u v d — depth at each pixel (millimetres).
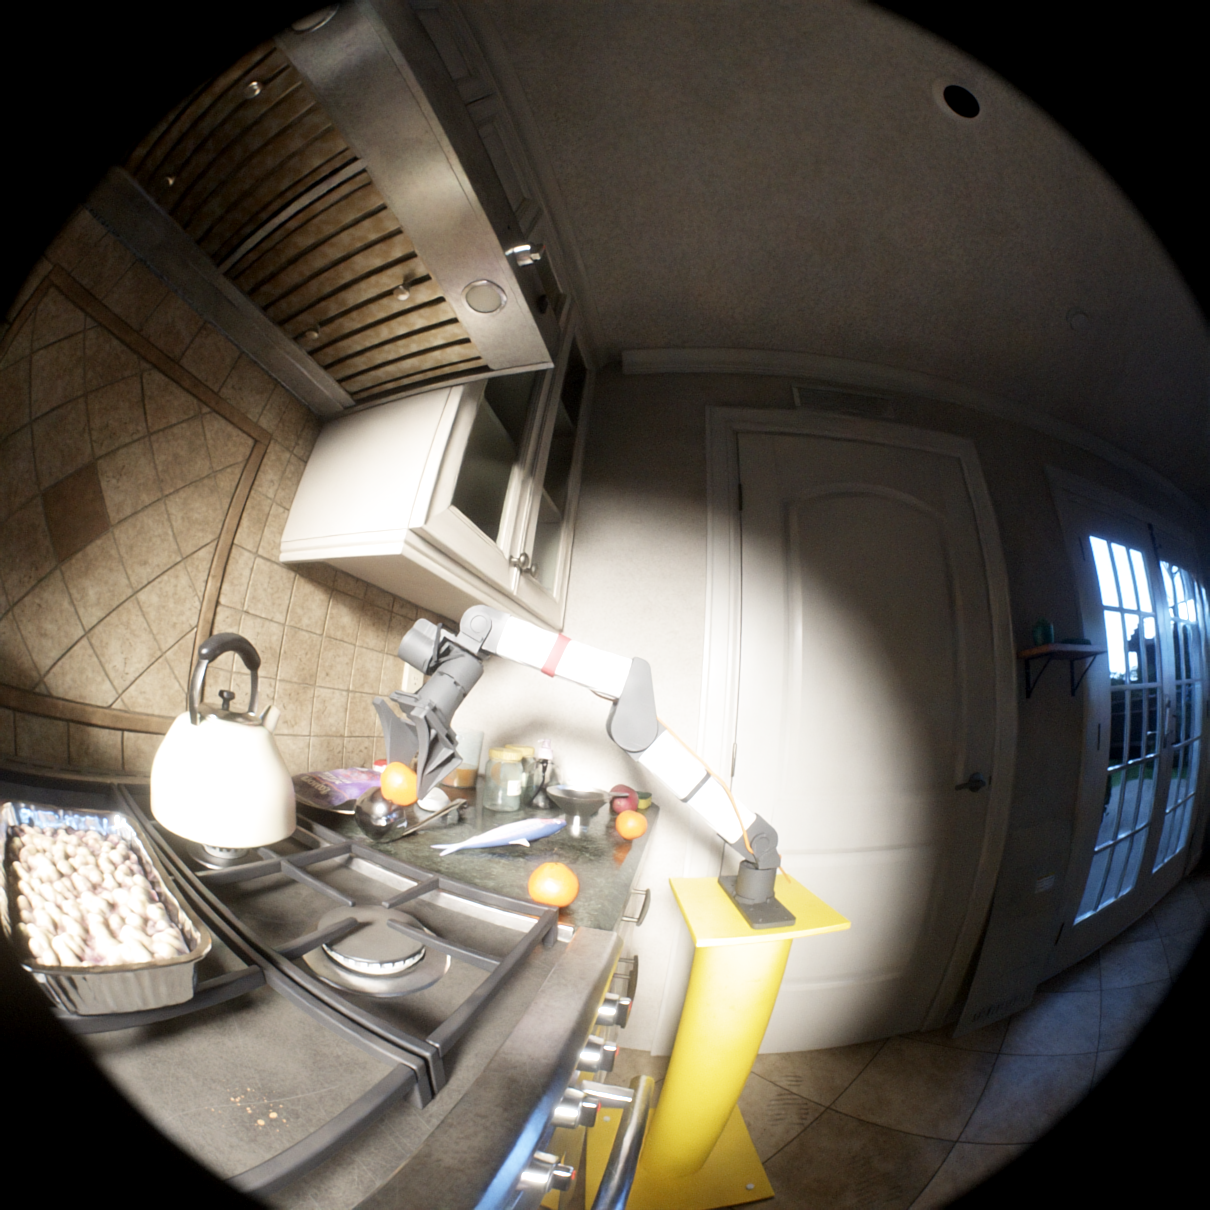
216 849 281
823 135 401
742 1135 422
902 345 1029
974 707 912
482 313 437
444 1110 102
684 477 1252
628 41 223
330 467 608
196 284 243
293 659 645
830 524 1128
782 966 464
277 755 368
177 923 102
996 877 738
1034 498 973
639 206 761
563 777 1122
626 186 697
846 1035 728
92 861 81
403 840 529
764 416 1228
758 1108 526
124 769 278
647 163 615
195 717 282
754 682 1078
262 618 573
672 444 1288
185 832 228
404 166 206
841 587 1083
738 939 429
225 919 160
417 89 112
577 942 319
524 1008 223
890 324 962
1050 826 725
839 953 835
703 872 971
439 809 720
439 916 347
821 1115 429
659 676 1134
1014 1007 469
